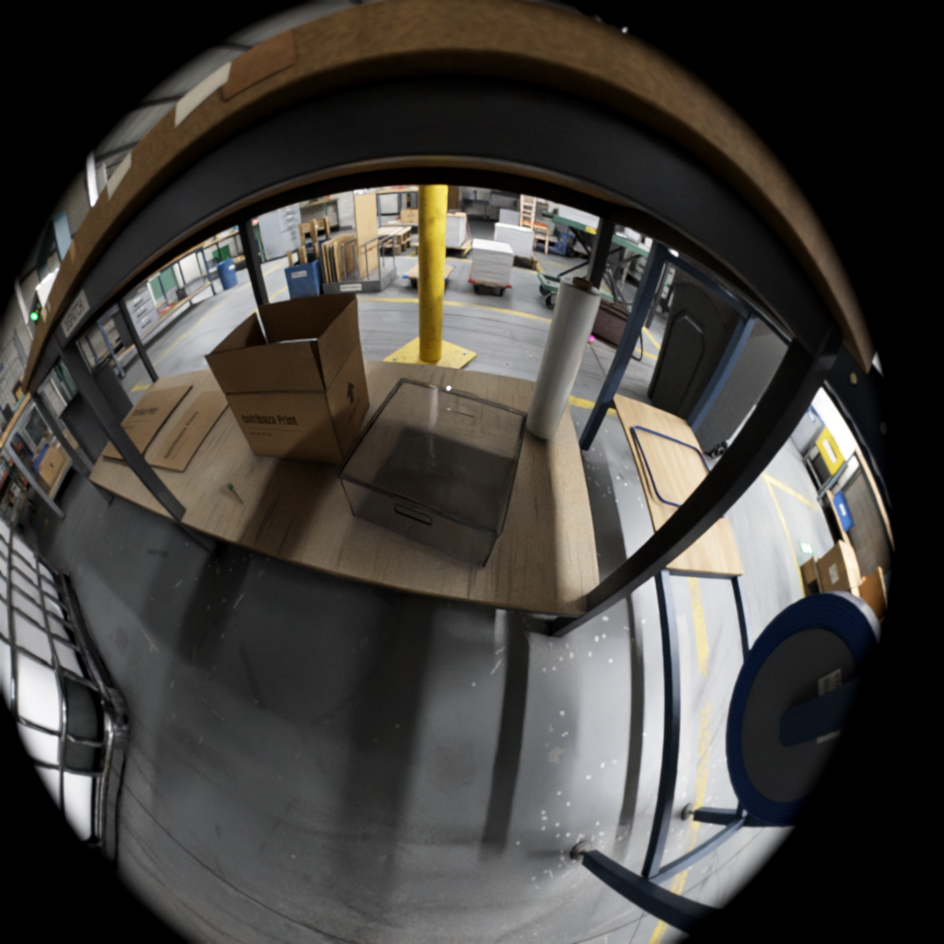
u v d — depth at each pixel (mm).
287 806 435
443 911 287
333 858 368
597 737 544
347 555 592
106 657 505
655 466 658
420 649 694
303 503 659
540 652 685
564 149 70
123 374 1771
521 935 205
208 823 332
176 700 523
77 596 584
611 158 64
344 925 229
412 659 680
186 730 481
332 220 4958
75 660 332
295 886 287
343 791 483
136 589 687
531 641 702
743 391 745
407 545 608
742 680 254
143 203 65
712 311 663
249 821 381
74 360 191
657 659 637
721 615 676
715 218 57
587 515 654
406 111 67
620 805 416
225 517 630
